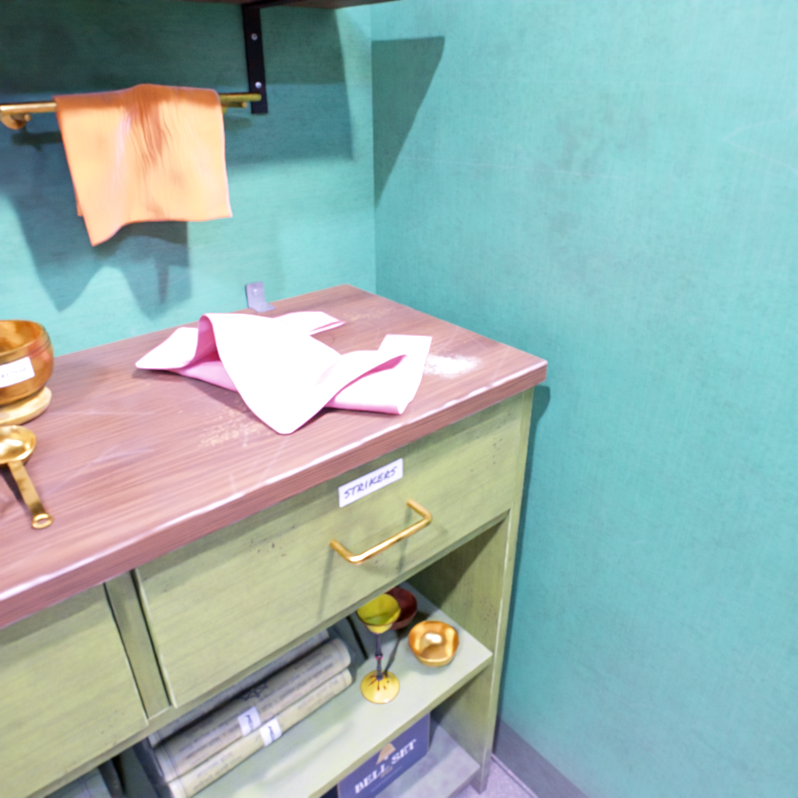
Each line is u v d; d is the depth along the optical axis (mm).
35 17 549
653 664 733
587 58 568
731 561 612
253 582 502
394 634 892
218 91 681
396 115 786
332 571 561
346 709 784
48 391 563
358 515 557
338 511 538
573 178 620
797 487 540
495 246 727
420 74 733
